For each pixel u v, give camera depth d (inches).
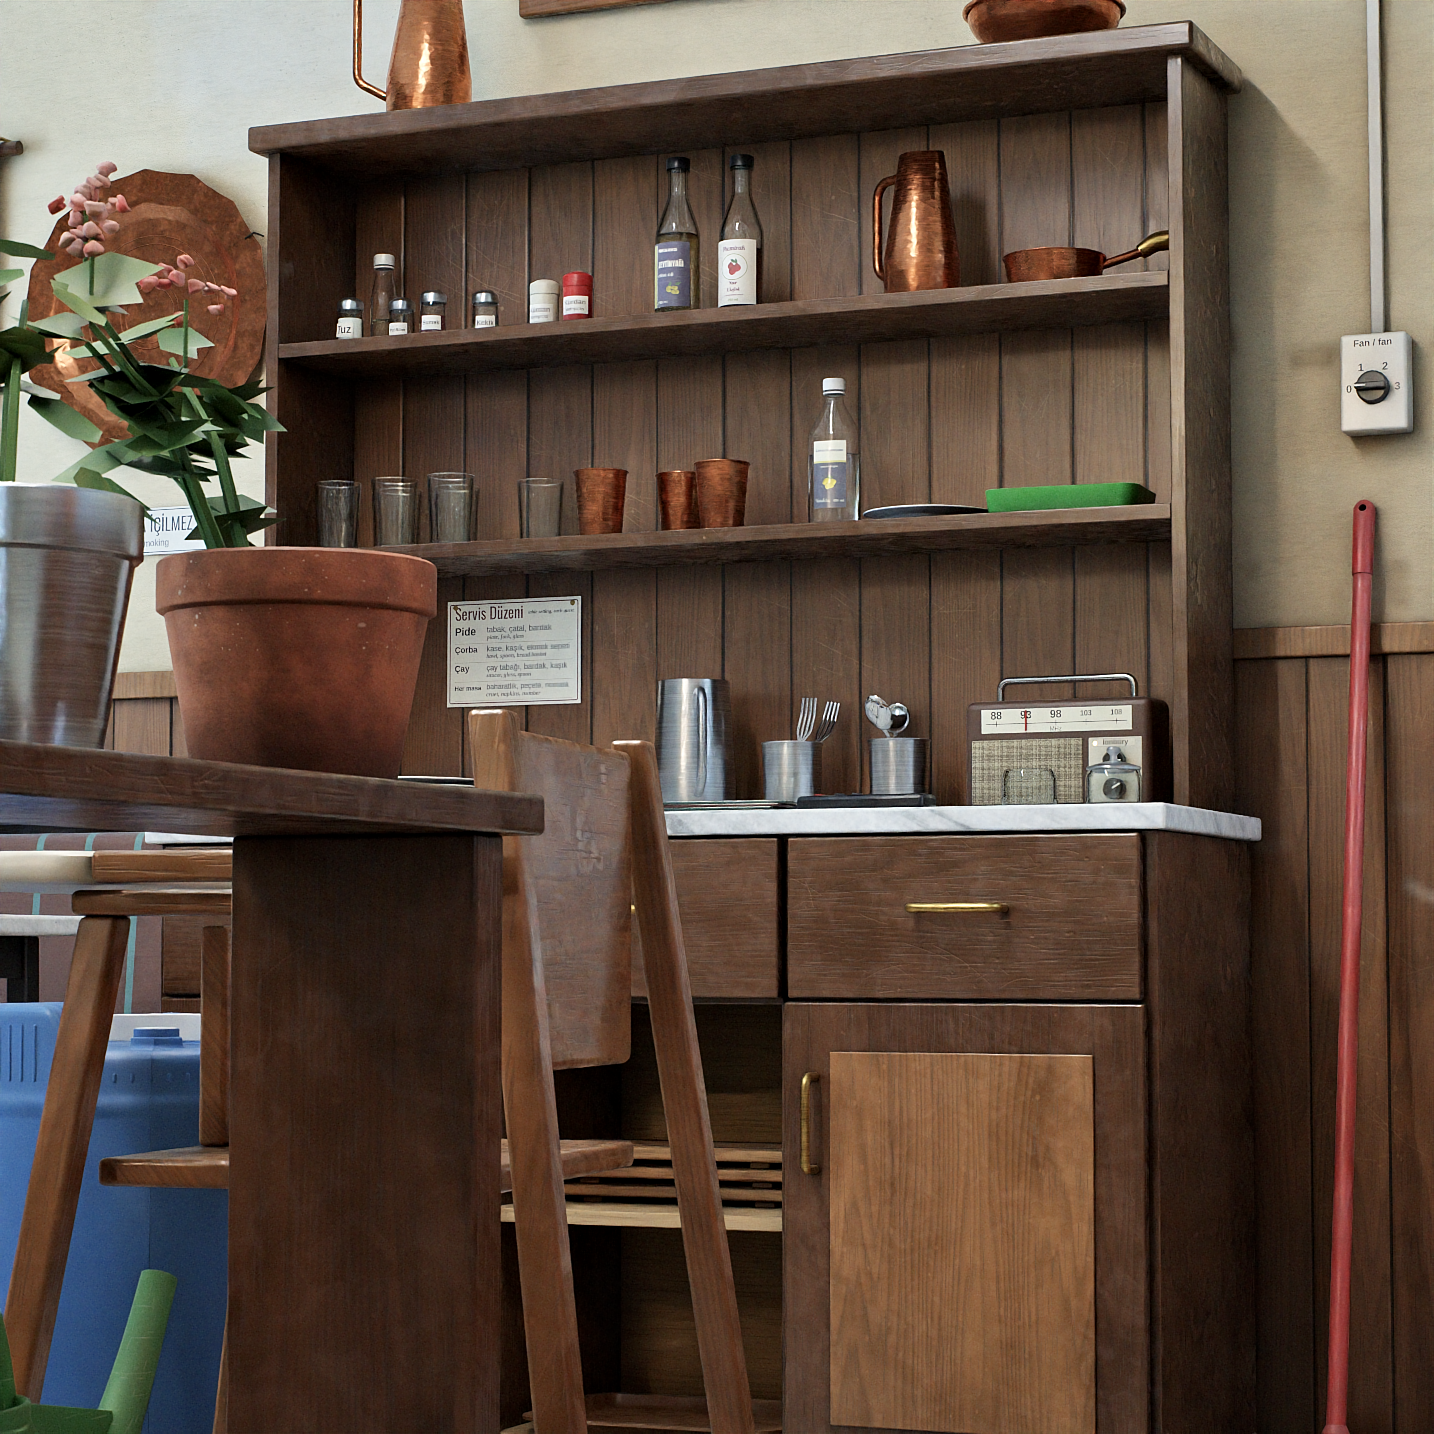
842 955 154.79
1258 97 168.80
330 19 191.05
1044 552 170.75
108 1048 110.15
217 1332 108.07
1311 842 165.22
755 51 180.19
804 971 155.50
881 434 174.77
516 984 87.02
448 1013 76.96
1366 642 162.67
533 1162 86.17
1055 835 151.07
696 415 179.11
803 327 171.03
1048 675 170.23
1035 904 151.22
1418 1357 161.47
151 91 195.64
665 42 182.39
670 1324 176.16
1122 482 169.33
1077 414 170.53
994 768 165.20
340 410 186.11
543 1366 85.28
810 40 178.93
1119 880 149.72
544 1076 86.69
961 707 172.00
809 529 166.88
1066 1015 150.29
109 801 62.19
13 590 63.35
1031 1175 150.29
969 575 172.30
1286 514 166.81
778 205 177.99
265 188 192.05
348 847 78.30
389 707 74.80
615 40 183.63
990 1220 150.92
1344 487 165.72
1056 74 164.69
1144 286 160.73
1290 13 168.42
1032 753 164.39
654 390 180.21
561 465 182.16
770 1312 173.94
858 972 154.42
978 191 173.49
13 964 167.48
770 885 156.47
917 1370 151.84
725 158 179.42
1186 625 158.79
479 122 174.85
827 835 158.02
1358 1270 162.90
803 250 177.24
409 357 179.66
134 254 194.88
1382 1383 162.08
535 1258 85.77
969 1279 151.13
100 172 75.07
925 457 173.70
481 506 183.97
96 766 61.63
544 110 173.32
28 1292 89.55
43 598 63.60
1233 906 162.24
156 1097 108.21
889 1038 153.60
